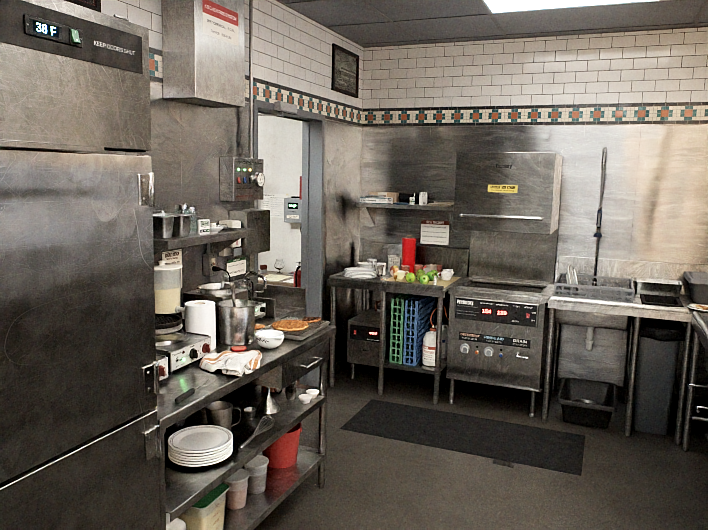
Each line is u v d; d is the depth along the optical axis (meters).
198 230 2.910
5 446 1.399
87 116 1.545
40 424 1.484
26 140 1.390
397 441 3.872
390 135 5.168
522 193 4.127
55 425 1.526
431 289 4.391
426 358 4.630
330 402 4.505
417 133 5.077
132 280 1.737
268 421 2.841
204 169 3.274
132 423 1.783
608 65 4.471
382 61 5.117
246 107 3.599
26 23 1.359
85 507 1.638
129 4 2.692
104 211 1.621
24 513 1.461
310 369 2.938
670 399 4.013
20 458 1.438
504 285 4.799
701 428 4.190
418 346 4.687
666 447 3.877
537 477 3.448
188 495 2.178
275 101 3.873
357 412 4.325
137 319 1.767
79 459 1.606
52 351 1.500
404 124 5.111
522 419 4.273
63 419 1.548
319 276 4.703
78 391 1.587
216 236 2.976
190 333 2.609
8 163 1.353
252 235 3.278
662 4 3.711
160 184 2.963
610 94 4.489
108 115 1.610
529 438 3.954
